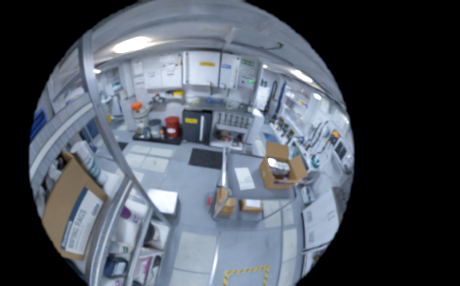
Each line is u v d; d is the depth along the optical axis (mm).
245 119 1889
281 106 2900
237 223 1359
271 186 791
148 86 1896
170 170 2003
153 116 2676
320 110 1135
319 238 507
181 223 1385
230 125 2005
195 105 1893
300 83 1609
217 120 2043
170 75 1698
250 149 2423
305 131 1802
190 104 1924
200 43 945
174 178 1891
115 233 493
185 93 2137
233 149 2405
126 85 1899
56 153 104
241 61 1416
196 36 681
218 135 2657
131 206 638
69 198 165
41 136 59
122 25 205
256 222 1333
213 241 1203
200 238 1239
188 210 1520
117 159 323
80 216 198
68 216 147
